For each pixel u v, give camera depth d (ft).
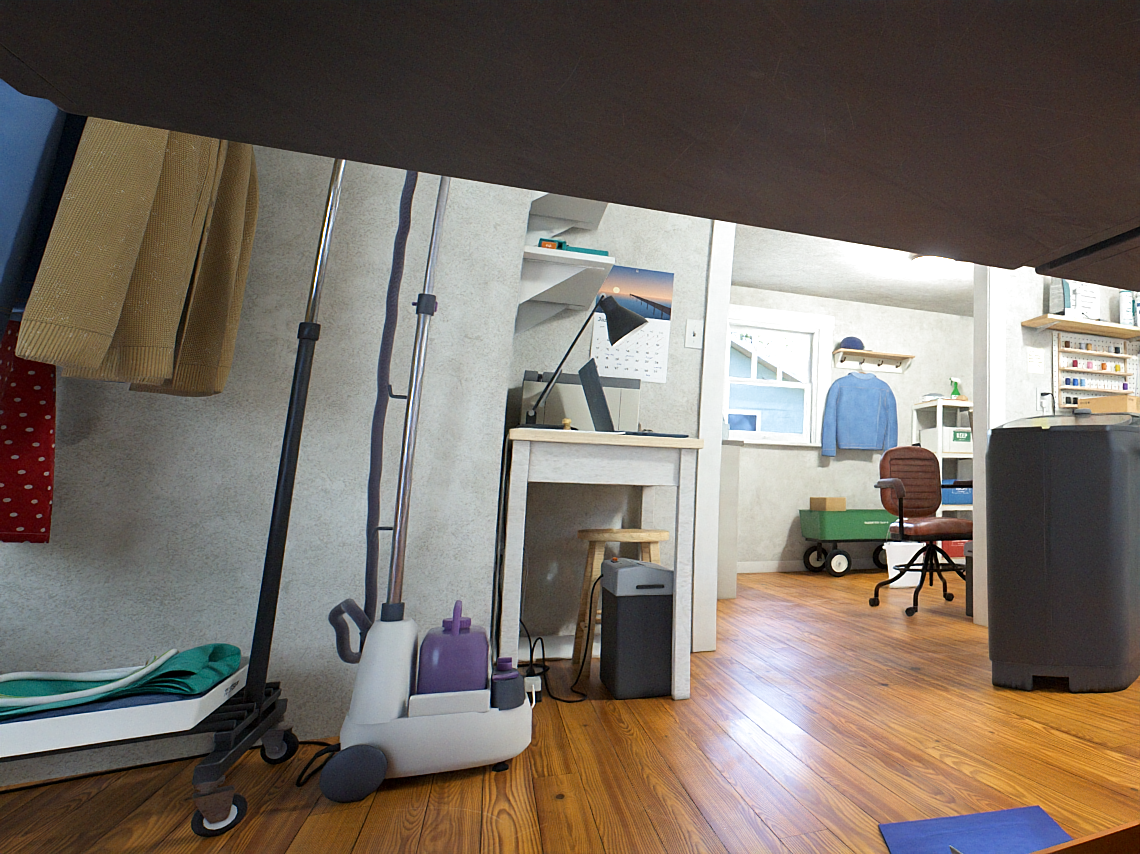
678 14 0.723
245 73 0.771
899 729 6.472
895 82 0.872
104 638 4.908
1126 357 14.014
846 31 0.768
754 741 5.997
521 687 5.224
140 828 3.998
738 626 11.481
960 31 0.776
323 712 5.477
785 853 4.019
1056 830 4.363
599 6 0.700
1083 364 13.654
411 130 0.920
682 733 6.102
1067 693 7.734
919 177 1.142
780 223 1.320
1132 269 1.628
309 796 4.412
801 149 1.037
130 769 4.810
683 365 10.000
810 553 20.231
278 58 0.746
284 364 5.696
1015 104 0.930
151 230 4.126
